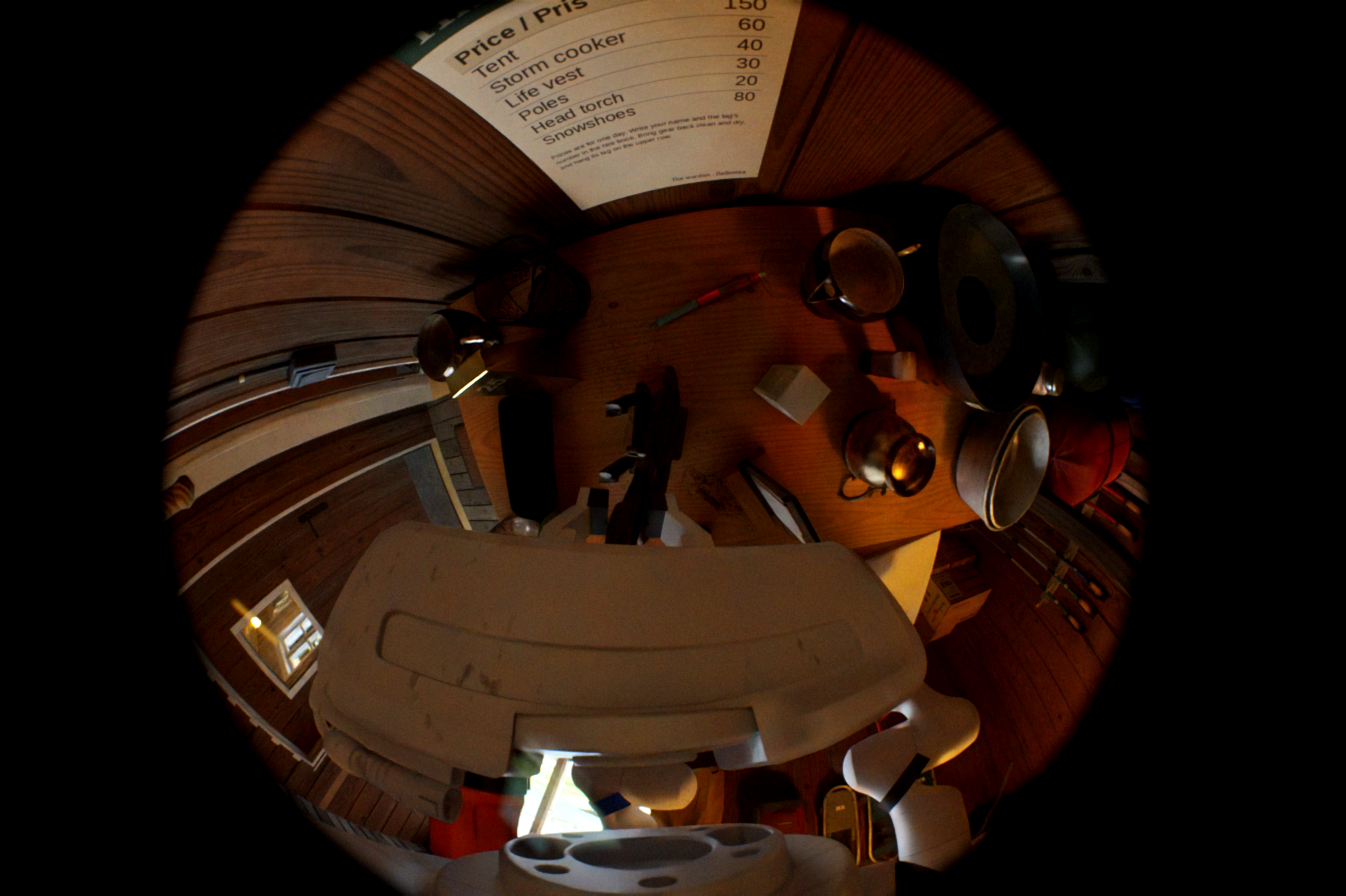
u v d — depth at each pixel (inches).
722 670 2.25
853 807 18.86
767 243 8.34
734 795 32.81
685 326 10.35
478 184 4.33
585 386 12.01
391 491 47.51
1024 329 4.12
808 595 3.04
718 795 32.53
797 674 2.18
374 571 2.15
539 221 7.62
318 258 2.70
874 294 7.04
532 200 6.15
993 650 23.53
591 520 4.86
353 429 36.12
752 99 2.39
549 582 2.81
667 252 9.21
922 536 15.13
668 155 4.86
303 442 23.07
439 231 5.77
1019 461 7.16
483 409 13.36
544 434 12.28
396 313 9.64
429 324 8.90
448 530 3.12
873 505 11.67
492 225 6.93
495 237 7.83
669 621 2.63
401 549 2.57
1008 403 5.36
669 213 8.96
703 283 9.52
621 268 9.74
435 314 8.61
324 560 27.58
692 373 11.05
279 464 18.88
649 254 9.34
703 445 12.15
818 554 3.74
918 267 5.24
